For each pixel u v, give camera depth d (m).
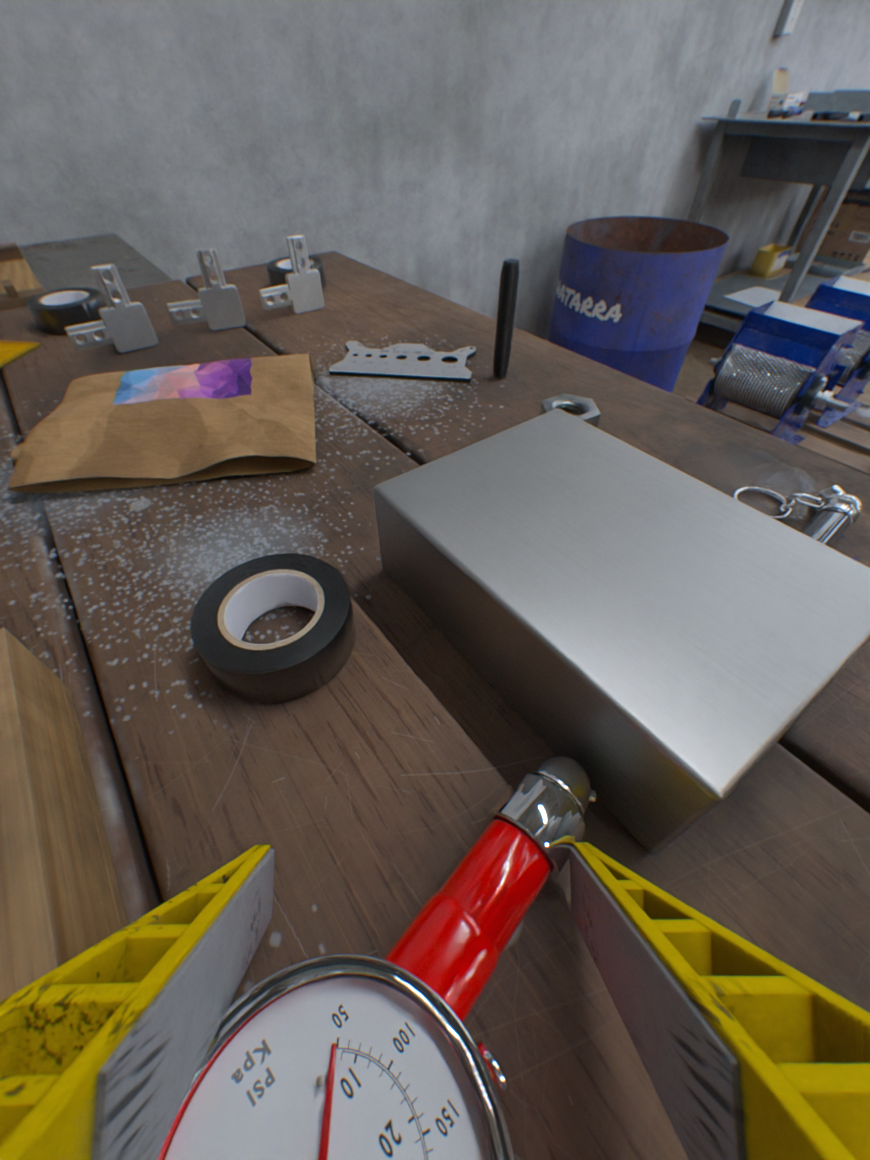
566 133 1.769
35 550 0.222
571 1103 0.102
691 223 1.899
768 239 2.989
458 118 1.520
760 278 2.752
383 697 0.168
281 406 0.285
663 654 0.125
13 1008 0.066
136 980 0.081
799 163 2.084
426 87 1.419
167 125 1.148
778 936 0.121
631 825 0.134
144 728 0.161
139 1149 0.063
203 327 0.410
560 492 0.174
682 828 0.116
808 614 0.134
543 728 0.151
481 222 1.771
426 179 1.568
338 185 1.429
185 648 0.183
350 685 0.171
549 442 0.197
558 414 0.213
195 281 0.500
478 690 0.169
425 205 1.614
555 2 1.496
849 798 0.150
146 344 0.377
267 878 0.114
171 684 0.172
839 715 0.162
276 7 1.144
